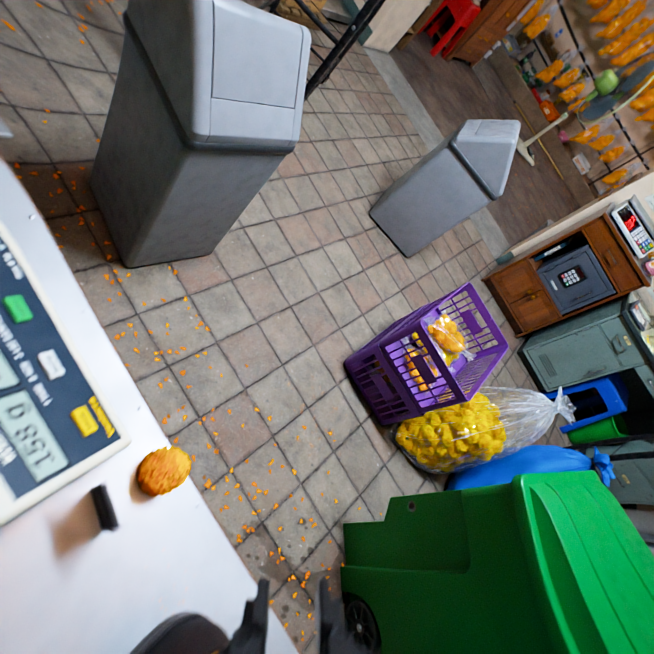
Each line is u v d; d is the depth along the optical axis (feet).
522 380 9.227
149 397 4.146
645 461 8.526
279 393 5.116
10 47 4.699
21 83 4.583
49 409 1.165
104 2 5.780
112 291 4.314
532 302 9.243
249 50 2.983
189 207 3.899
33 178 4.226
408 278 7.930
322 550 4.676
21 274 1.301
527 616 3.014
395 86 11.198
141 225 3.910
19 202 1.523
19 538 1.189
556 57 19.929
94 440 1.233
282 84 3.331
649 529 9.350
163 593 1.339
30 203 1.545
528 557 3.028
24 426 1.088
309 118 7.896
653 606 3.278
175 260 4.923
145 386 4.163
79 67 5.105
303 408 5.255
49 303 1.336
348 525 4.889
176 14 2.731
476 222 10.996
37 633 1.166
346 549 4.834
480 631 3.264
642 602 3.215
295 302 5.864
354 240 7.311
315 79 4.925
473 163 6.484
